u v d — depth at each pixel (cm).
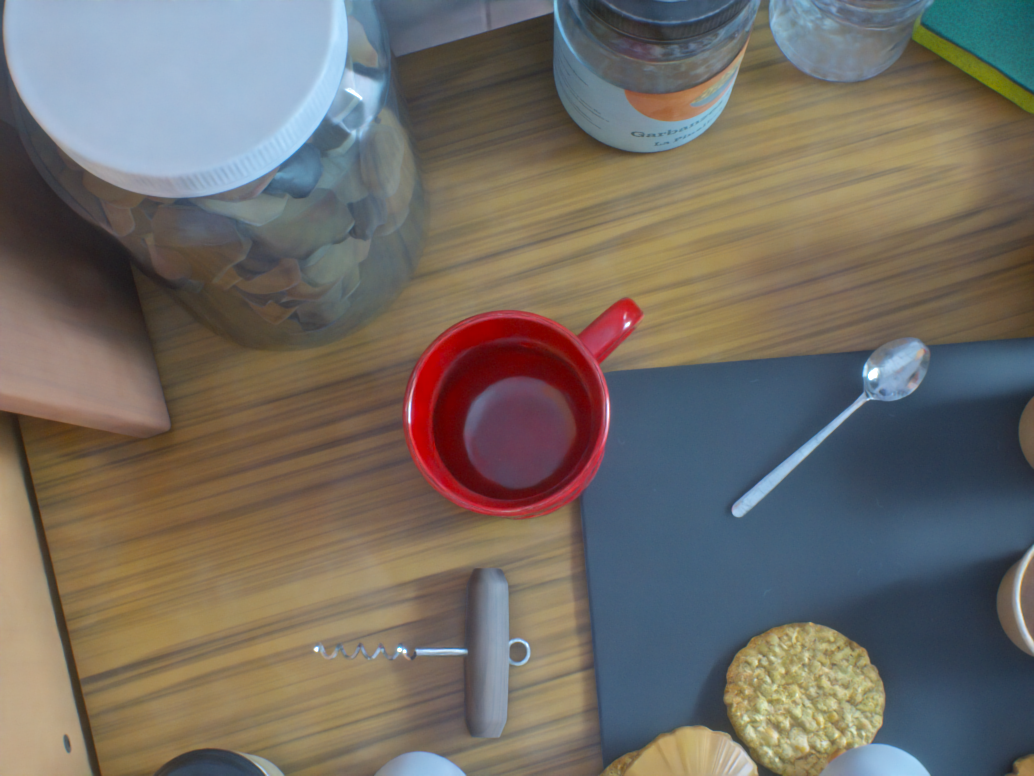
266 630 76.4
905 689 74.7
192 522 77.4
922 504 76.4
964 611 75.4
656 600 75.8
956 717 74.4
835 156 80.2
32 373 64.2
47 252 69.6
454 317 79.1
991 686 74.7
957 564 75.8
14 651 69.6
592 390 69.5
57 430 78.5
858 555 76.0
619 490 76.8
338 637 76.2
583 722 75.2
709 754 71.9
